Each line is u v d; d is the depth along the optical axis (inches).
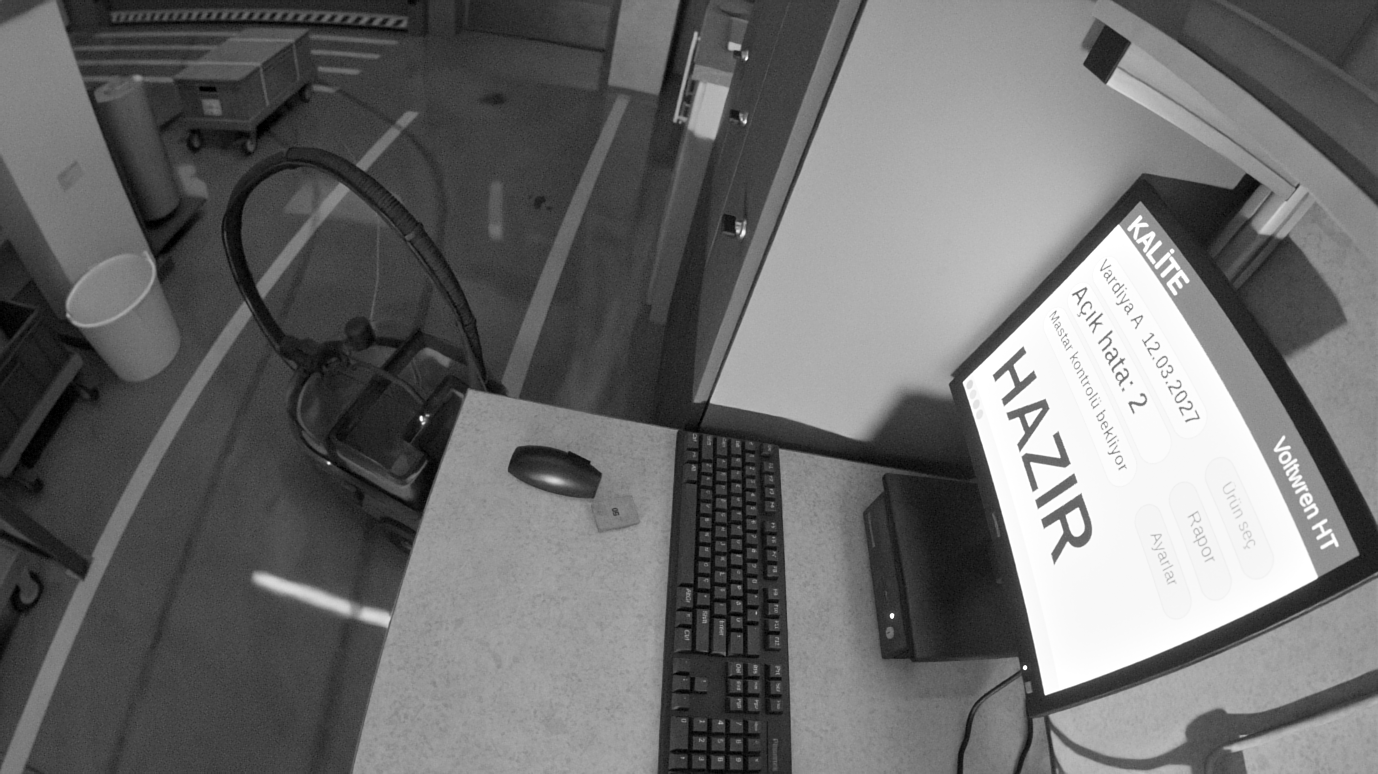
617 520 26.65
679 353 46.41
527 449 27.07
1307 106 7.58
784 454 31.73
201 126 76.28
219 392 55.68
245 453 52.59
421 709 19.64
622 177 99.11
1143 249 18.43
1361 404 13.25
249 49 78.19
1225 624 12.63
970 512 28.11
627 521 26.74
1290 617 10.82
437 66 113.47
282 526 49.47
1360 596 11.96
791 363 29.00
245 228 71.72
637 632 23.96
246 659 40.92
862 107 18.76
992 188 20.65
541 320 74.35
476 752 19.24
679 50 129.66
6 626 32.28
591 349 73.38
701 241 46.59
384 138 92.26
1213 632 12.91
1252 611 11.95
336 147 88.00
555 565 24.93
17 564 32.01
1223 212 19.66
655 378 72.96
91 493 43.50
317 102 96.03
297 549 48.65
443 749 18.95
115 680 34.76
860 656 25.44
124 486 45.47
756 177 25.50
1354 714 10.88
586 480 26.77
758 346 28.21
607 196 94.52
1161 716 18.66
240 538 47.26
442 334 69.12
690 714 21.76
